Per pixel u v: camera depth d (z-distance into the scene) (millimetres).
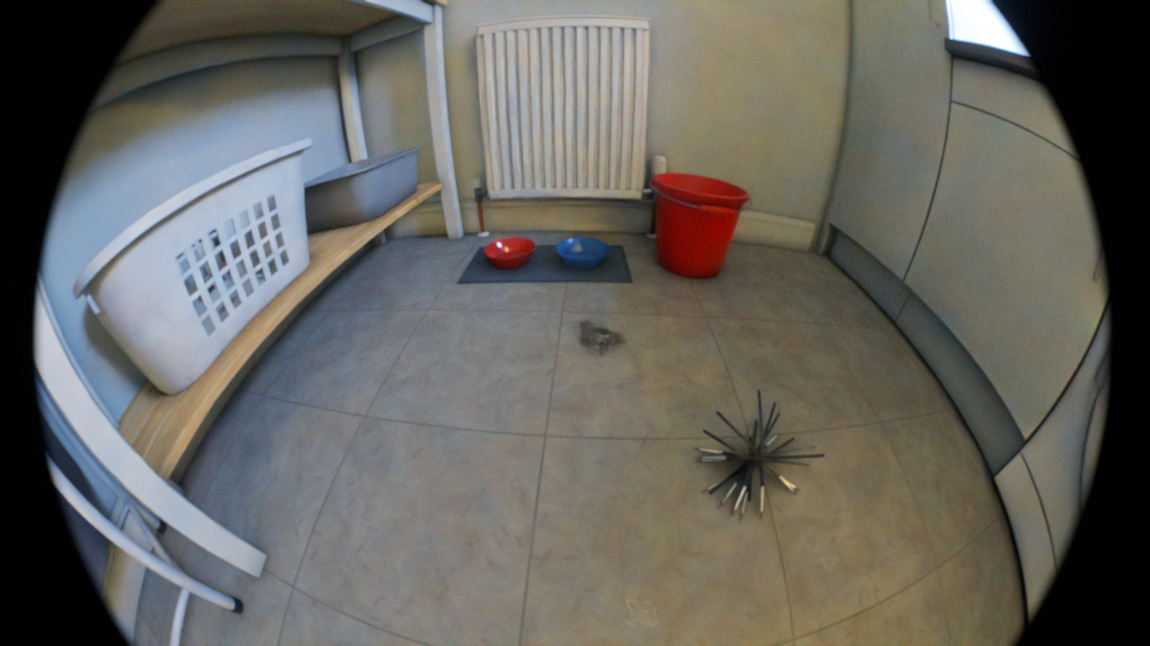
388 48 715
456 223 1082
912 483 350
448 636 264
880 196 679
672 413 530
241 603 202
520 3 650
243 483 366
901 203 593
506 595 313
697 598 301
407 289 857
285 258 564
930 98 337
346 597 275
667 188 748
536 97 800
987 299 327
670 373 602
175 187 289
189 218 211
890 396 516
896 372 570
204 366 282
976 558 173
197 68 185
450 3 631
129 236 109
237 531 294
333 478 414
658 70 784
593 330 702
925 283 545
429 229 1165
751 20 608
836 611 239
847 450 436
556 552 360
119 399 185
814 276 936
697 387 573
